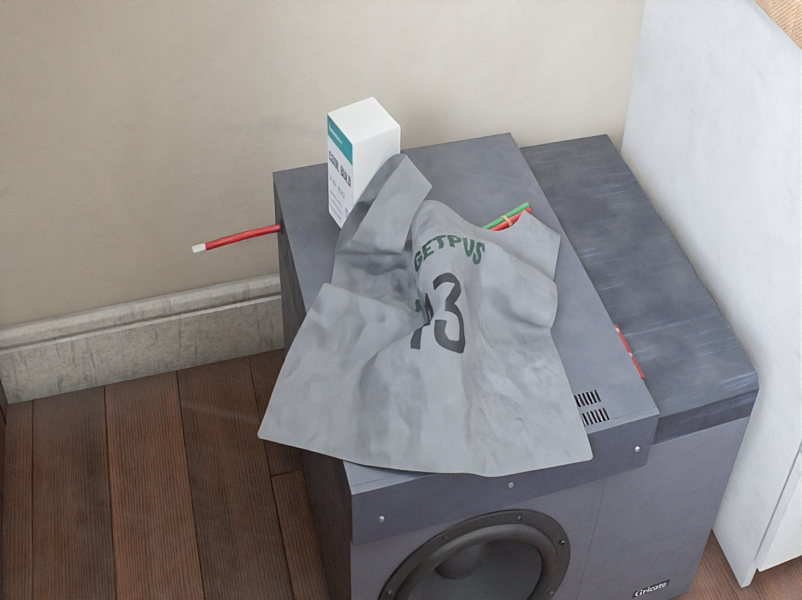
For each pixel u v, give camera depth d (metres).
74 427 1.473
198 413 1.506
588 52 1.479
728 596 1.308
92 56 1.234
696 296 1.145
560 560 1.123
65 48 1.215
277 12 1.285
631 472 1.070
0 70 1.201
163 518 1.367
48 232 1.362
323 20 1.314
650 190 1.454
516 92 1.481
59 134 1.282
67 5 1.184
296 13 1.295
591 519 1.099
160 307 1.486
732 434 1.095
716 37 1.210
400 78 1.405
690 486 1.130
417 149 1.298
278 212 1.242
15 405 1.496
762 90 1.127
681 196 1.362
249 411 1.514
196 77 1.302
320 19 1.311
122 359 1.518
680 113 1.332
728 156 1.224
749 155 1.175
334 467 1.017
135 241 1.420
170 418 1.496
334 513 1.086
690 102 1.300
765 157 1.141
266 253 1.509
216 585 1.298
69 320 1.449
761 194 1.161
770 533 1.230
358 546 0.989
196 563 1.319
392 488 0.926
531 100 1.499
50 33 1.197
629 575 1.206
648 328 1.104
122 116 1.298
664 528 1.167
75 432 1.466
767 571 1.336
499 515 1.030
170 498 1.392
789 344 1.140
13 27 1.175
